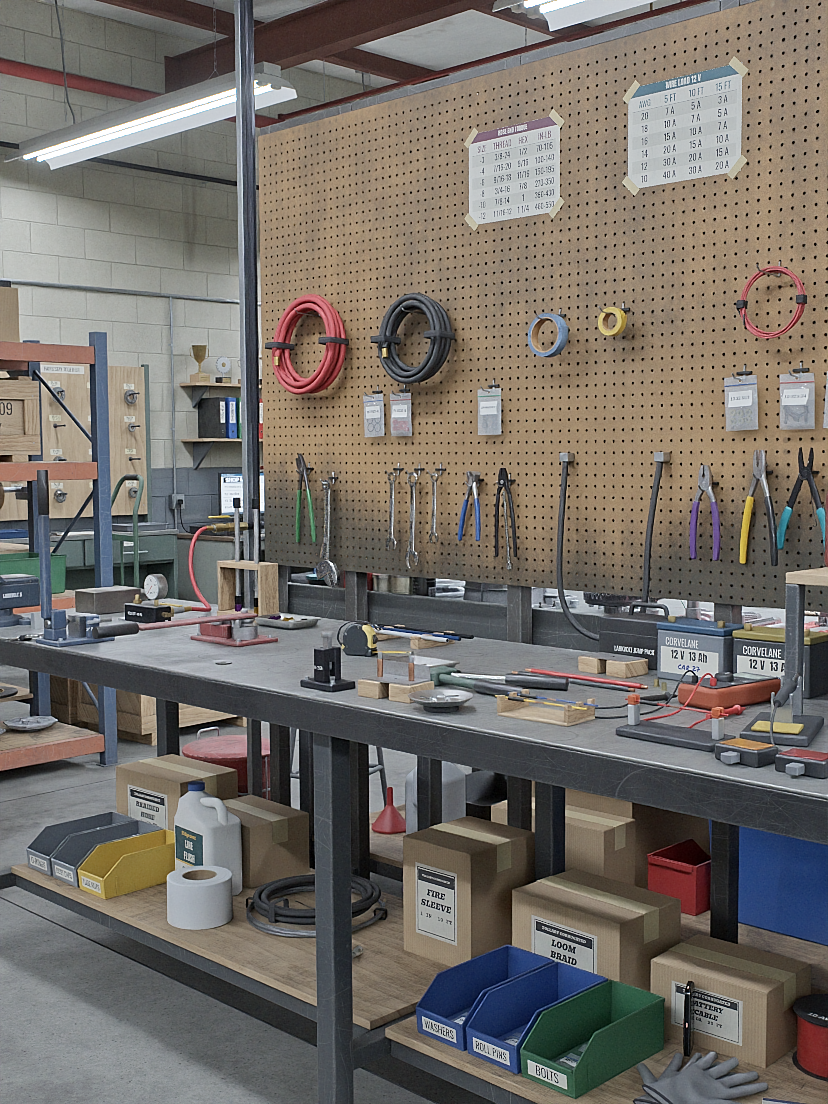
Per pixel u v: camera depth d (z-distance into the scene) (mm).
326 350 3542
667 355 2872
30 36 8658
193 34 9369
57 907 3931
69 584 9034
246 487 3916
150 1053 2973
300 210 3684
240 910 3231
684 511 2866
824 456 2629
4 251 8608
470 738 2115
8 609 3403
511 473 3203
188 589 9527
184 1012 3189
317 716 2376
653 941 2639
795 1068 2389
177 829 3371
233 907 3253
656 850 3482
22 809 5013
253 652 2912
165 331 9514
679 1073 2302
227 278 9877
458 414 3313
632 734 2018
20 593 3426
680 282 2837
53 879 3476
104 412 5593
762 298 2703
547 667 2684
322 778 2446
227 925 3130
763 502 2730
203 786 3386
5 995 3296
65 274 8927
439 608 3487
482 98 3195
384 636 3086
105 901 3303
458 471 3325
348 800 2464
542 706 2278
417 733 2199
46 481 3004
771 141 2668
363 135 3490
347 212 3551
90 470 5564
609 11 4855
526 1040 2366
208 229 9733
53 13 8766
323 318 3550
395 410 3440
